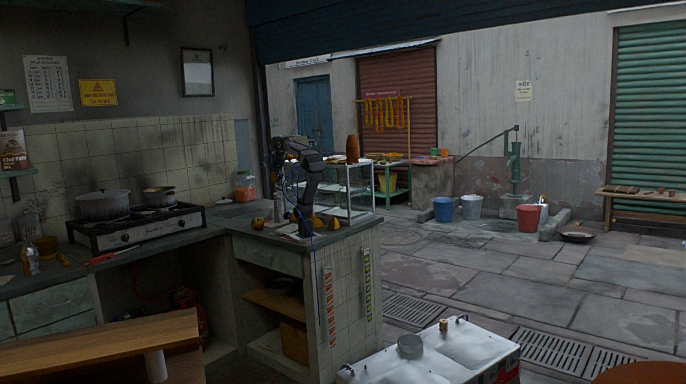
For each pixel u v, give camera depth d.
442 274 3.673
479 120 5.643
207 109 2.878
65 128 2.207
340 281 2.210
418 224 5.265
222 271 2.479
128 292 2.556
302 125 7.977
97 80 2.312
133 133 2.495
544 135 5.135
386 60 6.478
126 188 2.492
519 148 5.019
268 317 2.706
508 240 4.463
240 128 3.103
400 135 6.578
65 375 1.152
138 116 2.517
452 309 3.029
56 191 2.201
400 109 6.494
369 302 2.375
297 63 7.561
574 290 3.197
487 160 5.676
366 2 2.385
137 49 2.472
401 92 6.413
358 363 1.067
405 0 2.234
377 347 2.545
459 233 4.802
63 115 2.201
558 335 2.600
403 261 4.038
